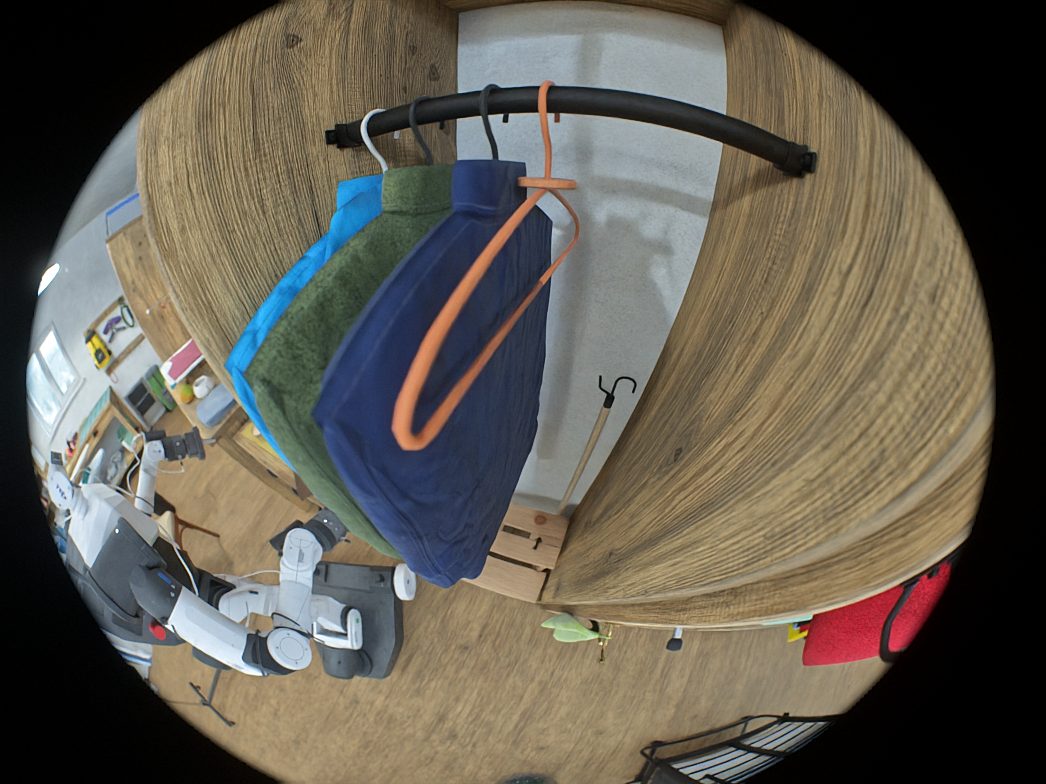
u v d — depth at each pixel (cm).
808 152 6.3
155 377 158.2
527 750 47.1
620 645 93.3
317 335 14.9
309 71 7.6
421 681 78.3
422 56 15.4
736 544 12.8
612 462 69.6
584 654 91.6
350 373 11.3
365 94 14.8
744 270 20.0
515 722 62.5
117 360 107.3
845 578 5.2
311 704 50.2
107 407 81.6
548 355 61.5
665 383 42.6
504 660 90.7
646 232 36.5
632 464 48.8
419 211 19.0
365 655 74.5
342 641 69.3
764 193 14.3
